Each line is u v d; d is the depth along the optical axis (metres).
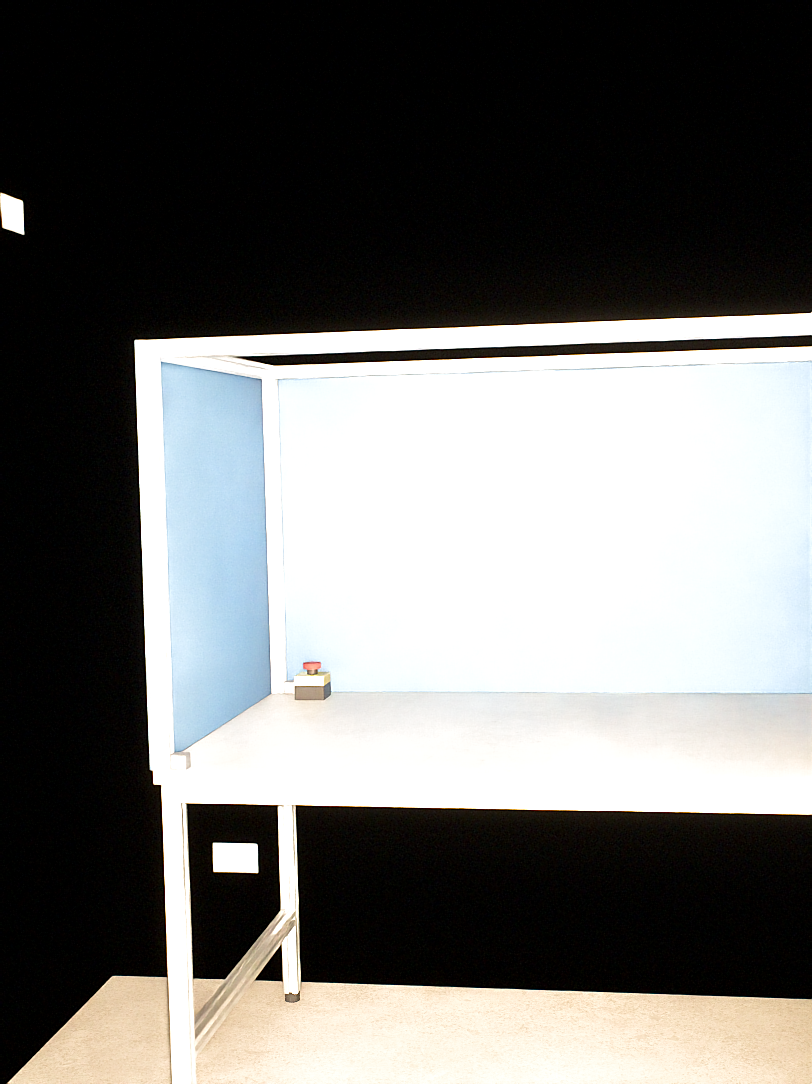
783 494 3.091
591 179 3.210
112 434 3.421
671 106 3.173
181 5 3.329
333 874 3.406
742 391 3.092
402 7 3.250
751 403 3.090
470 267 3.264
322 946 3.421
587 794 2.387
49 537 3.167
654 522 3.141
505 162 3.237
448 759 2.532
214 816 3.442
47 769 3.137
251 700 3.121
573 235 3.224
